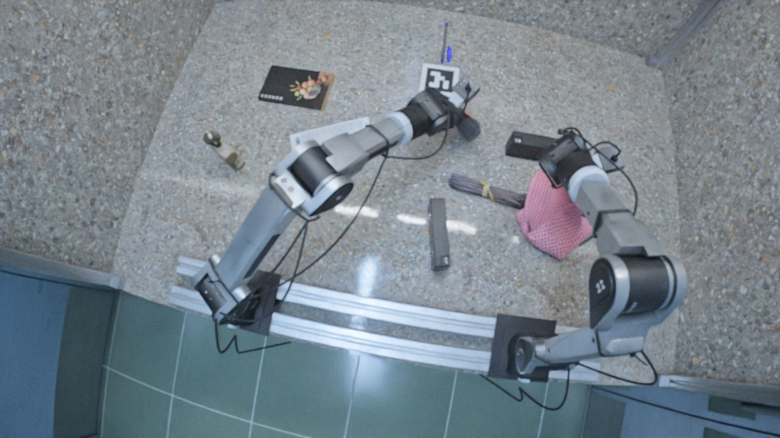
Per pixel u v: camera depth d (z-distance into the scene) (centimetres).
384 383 142.8
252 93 91.4
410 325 75.8
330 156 52.9
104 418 135.0
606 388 127.1
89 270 68.2
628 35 88.7
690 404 79.0
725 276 60.9
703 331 64.1
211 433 135.9
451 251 79.9
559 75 92.3
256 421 138.0
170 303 76.9
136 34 72.6
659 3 74.4
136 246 80.6
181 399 139.7
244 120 89.3
